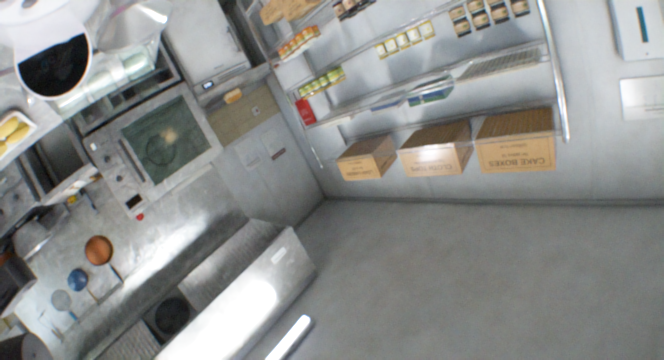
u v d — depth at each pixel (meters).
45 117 0.459
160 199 2.148
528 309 1.057
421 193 2.251
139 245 2.014
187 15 1.759
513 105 1.344
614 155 1.039
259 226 2.506
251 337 1.724
